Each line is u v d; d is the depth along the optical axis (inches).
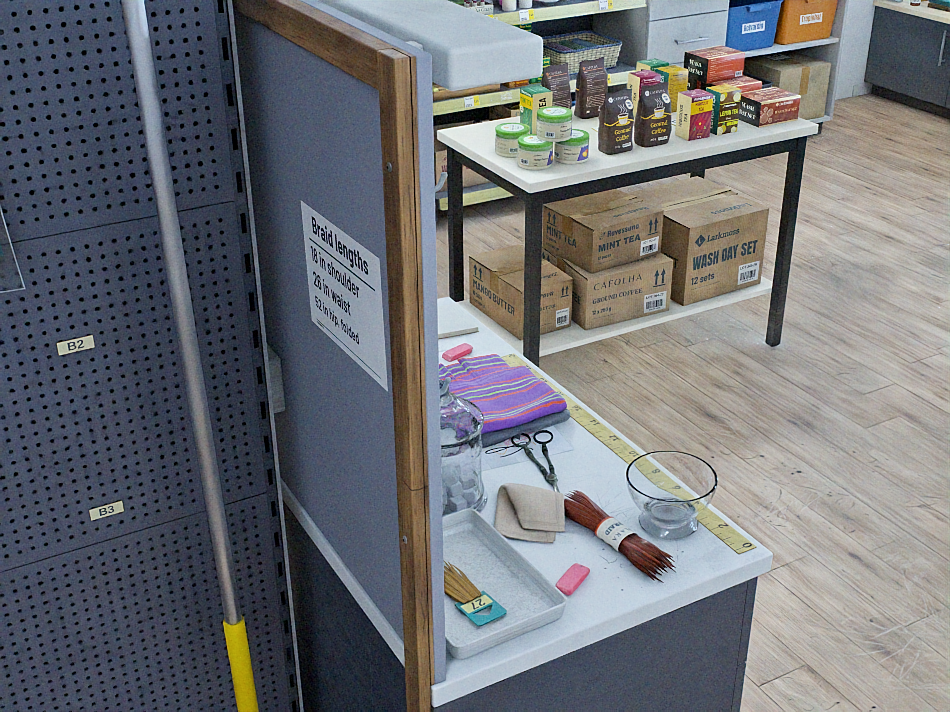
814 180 206.50
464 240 183.96
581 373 146.73
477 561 60.57
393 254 43.42
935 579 111.62
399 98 40.12
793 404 139.93
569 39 201.62
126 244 51.69
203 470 53.87
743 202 147.46
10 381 51.69
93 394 53.86
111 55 48.09
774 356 150.33
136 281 52.63
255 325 56.57
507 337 138.21
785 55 225.96
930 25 232.57
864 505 122.06
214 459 53.84
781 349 151.97
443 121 200.15
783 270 147.42
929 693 98.69
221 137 51.80
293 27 46.80
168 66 49.40
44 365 52.15
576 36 202.10
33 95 47.25
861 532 118.06
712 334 155.70
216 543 55.86
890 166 212.59
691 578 59.52
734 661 63.61
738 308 162.46
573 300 140.59
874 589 110.39
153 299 53.38
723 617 61.44
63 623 58.11
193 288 54.12
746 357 150.18
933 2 235.22
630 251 139.57
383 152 42.02
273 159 55.26
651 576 59.27
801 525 119.13
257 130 56.30
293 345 59.40
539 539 62.21
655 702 61.61
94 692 60.73
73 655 59.17
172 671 62.63
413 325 44.30
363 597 58.64
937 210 193.84
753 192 201.53
